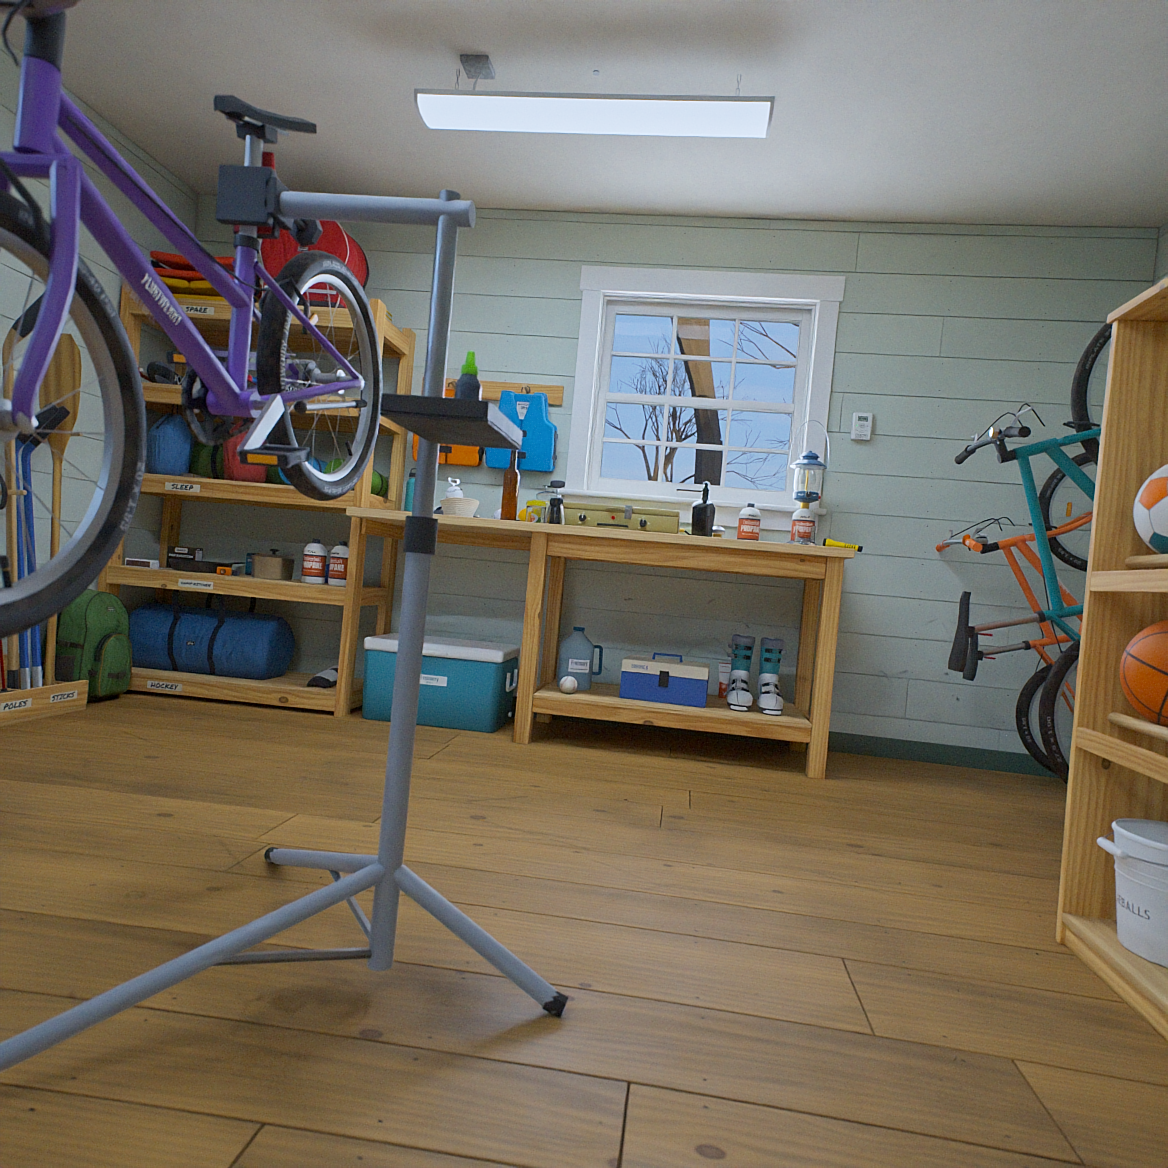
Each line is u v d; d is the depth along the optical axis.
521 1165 0.975
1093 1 2.336
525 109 2.778
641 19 2.541
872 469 3.721
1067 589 3.623
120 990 1.092
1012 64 2.613
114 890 1.620
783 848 2.244
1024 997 1.518
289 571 3.696
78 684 3.178
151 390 3.598
